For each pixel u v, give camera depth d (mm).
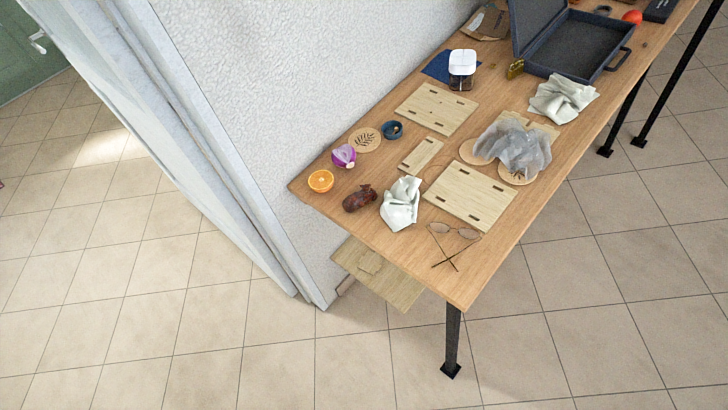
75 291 2025
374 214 1076
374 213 1078
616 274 1679
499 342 1592
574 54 1309
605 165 1991
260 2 849
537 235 1830
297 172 1194
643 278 1654
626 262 1701
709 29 2431
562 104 1195
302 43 982
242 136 978
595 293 1647
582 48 1319
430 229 1024
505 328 1619
